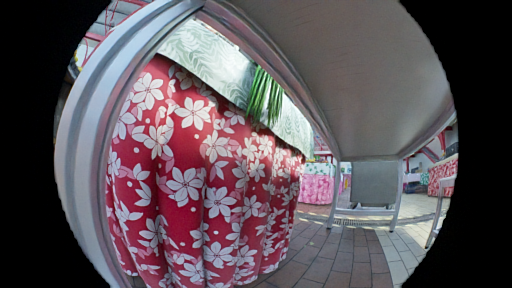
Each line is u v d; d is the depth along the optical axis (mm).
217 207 272
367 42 122
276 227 433
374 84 217
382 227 616
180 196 216
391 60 118
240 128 367
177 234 188
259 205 379
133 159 157
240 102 362
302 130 710
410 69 90
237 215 296
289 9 124
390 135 424
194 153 256
